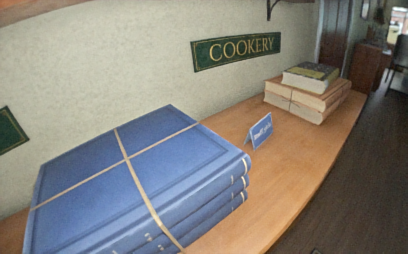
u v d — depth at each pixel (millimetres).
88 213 141
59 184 174
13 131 207
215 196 178
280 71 685
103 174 188
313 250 827
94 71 282
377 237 756
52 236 114
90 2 219
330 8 789
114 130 276
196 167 189
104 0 232
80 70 264
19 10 126
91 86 290
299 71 454
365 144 1524
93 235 121
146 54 335
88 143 251
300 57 752
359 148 1493
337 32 993
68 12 204
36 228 118
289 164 312
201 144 222
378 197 993
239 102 559
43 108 241
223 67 485
